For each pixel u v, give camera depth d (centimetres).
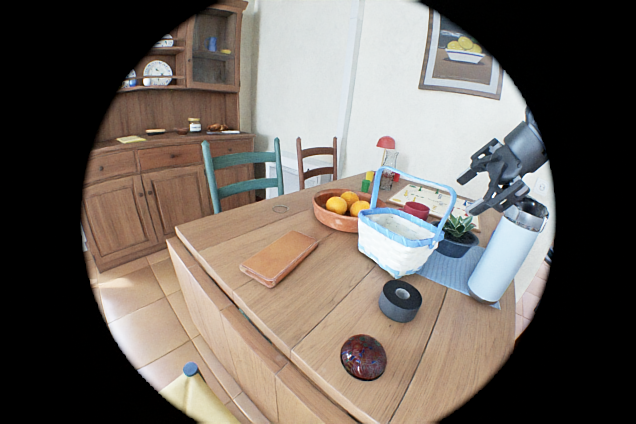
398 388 26.9
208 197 176.6
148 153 129.6
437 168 123.6
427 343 33.9
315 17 141.3
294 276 46.3
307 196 91.3
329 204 70.0
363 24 122.4
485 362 29.8
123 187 123.3
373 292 44.1
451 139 113.7
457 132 110.5
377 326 36.6
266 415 49.1
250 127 231.0
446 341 34.1
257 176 250.5
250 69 203.6
